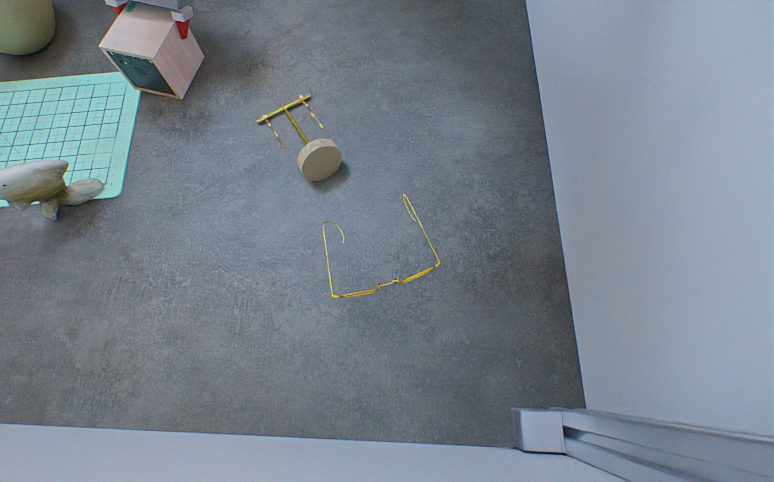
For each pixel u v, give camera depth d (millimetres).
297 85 591
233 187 530
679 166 283
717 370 247
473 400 420
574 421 354
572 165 456
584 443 338
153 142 563
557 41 505
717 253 248
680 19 285
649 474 249
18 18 562
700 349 260
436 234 492
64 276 492
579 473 293
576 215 443
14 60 634
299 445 367
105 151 557
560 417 379
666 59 299
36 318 474
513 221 495
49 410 434
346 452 341
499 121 551
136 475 237
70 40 646
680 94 283
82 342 461
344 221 504
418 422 415
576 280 440
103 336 462
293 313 463
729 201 240
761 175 219
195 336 458
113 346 458
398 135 550
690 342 269
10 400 440
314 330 455
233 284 479
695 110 269
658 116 307
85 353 456
